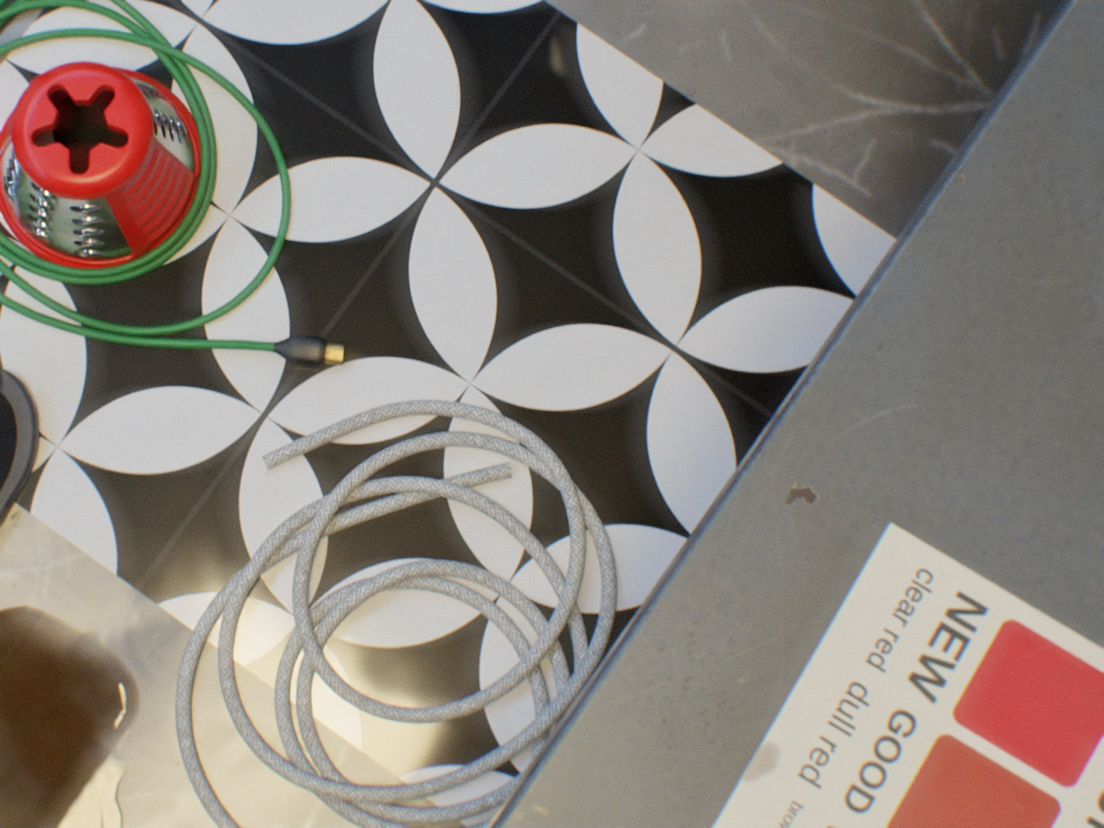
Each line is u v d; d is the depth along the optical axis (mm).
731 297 1147
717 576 709
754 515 712
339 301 1145
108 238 1117
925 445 716
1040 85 733
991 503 713
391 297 1146
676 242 1151
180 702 1109
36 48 1163
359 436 1135
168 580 1124
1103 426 717
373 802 1100
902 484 714
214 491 1130
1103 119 732
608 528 1129
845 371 719
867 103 1164
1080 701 702
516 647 1114
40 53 1163
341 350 1131
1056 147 730
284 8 1168
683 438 1136
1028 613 706
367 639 1120
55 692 1116
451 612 1122
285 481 1131
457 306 1145
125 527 1127
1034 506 713
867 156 1160
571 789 699
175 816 1108
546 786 699
